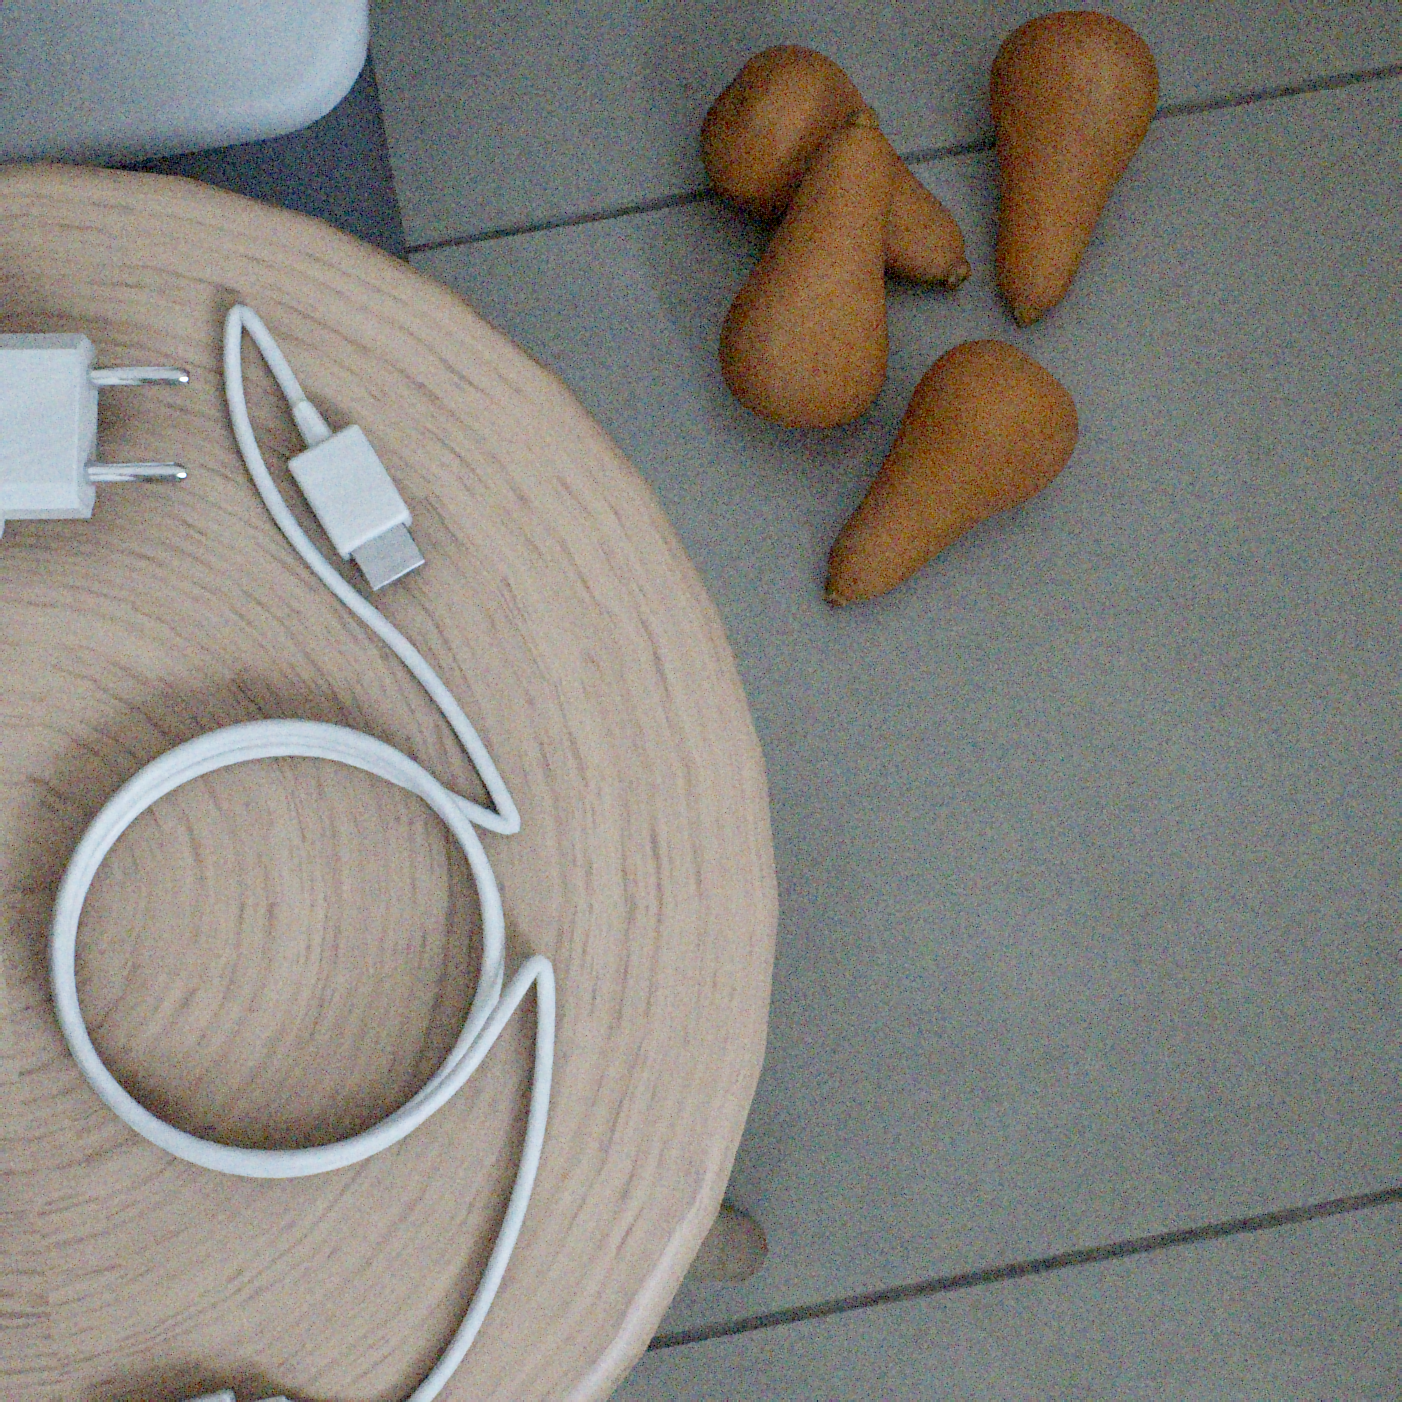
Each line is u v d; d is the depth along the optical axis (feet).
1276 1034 2.854
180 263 1.461
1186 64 3.057
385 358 1.452
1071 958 2.866
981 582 2.941
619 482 1.443
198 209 1.466
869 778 2.899
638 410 2.972
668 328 2.990
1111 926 2.873
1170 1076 2.844
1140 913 2.876
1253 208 3.025
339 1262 1.364
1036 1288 2.801
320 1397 1.351
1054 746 2.908
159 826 1.407
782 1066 2.840
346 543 1.403
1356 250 3.018
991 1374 2.784
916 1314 2.794
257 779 1.412
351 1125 1.378
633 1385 2.777
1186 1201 2.820
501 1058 1.384
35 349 1.378
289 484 1.440
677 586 1.432
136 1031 1.387
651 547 1.435
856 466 2.963
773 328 2.770
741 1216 2.675
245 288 1.459
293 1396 1.351
